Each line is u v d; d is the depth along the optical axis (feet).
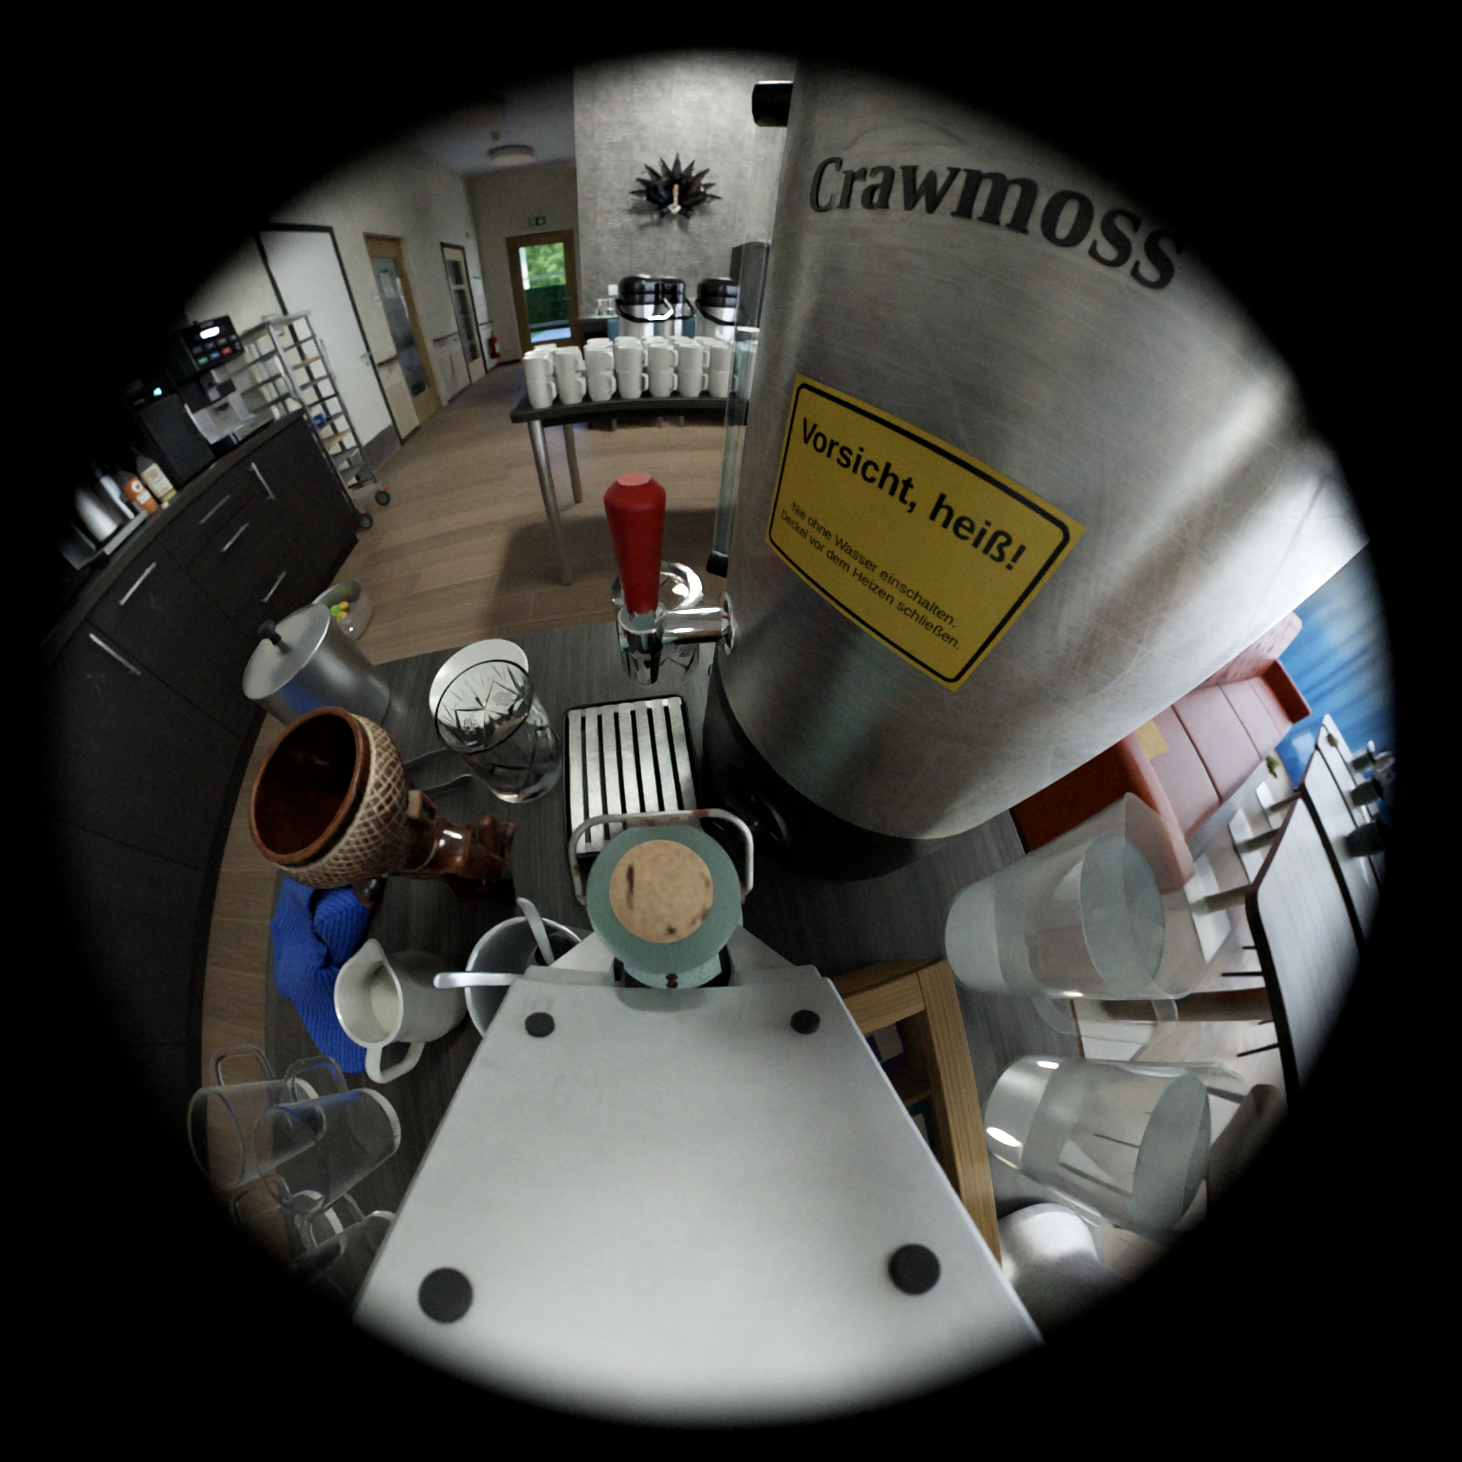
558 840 1.008
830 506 0.314
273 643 0.729
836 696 0.463
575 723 1.109
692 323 6.117
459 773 1.068
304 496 3.796
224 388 1.954
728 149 3.302
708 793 1.113
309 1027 0.606
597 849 0.942
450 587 4.942
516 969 0.762
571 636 1.359
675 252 5.504
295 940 0.705
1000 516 0.207
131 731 1.478
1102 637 0.218
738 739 0.759
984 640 0.284
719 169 3.728
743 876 1.006
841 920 0.960
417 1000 0.573
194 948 1.872
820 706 0.497
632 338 2.976
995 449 0.179
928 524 0.251
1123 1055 2.314
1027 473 0.175
